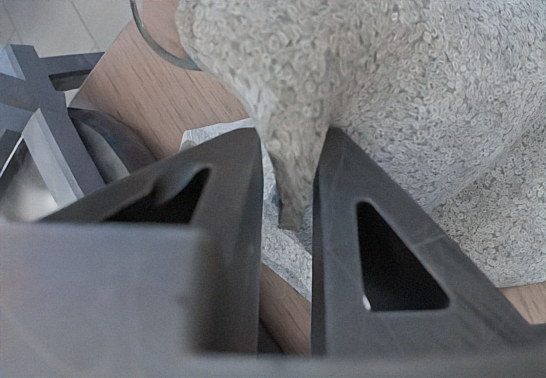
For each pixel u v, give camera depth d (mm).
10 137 194
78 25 1229
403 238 57
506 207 124
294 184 67
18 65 172
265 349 170
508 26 81
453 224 134
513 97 85
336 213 60
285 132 63
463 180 99
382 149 86
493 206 127
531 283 130
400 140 85
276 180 68
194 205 61
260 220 75
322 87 63
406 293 62
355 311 51
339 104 70
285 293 184
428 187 97
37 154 170
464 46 77
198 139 158
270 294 187
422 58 76
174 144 197
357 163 67
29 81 172
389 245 62
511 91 84
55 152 165
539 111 93
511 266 125
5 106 157
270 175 146
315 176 75
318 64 62
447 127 84
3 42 1441
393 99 81
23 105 162
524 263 123
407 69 77
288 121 63
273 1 61
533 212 118
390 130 84
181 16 64
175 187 56
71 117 188
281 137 64
